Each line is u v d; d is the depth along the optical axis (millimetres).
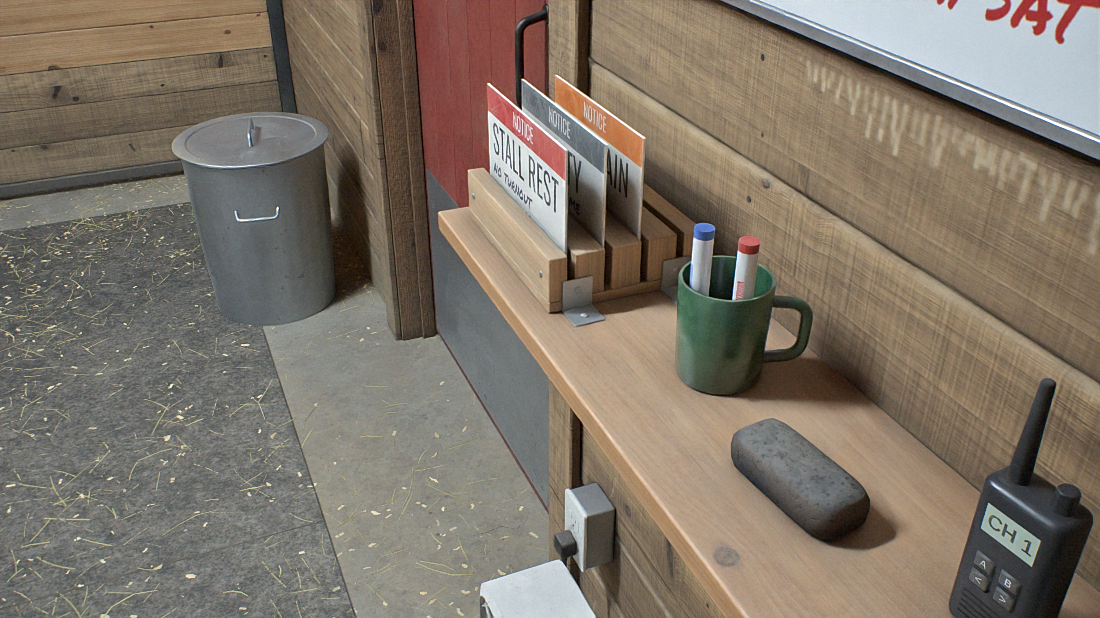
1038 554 555
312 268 2769
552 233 967
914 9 685
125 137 3584
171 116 3613
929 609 638
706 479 748
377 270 2879
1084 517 548
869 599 645
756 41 889
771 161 905
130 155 3621
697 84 999
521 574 1237
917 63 693
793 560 675
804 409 825
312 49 3161
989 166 667
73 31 3353
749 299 792
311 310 2830
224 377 2570
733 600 645
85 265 3101
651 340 917
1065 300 631
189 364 2622
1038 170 631
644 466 760
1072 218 614
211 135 2698
